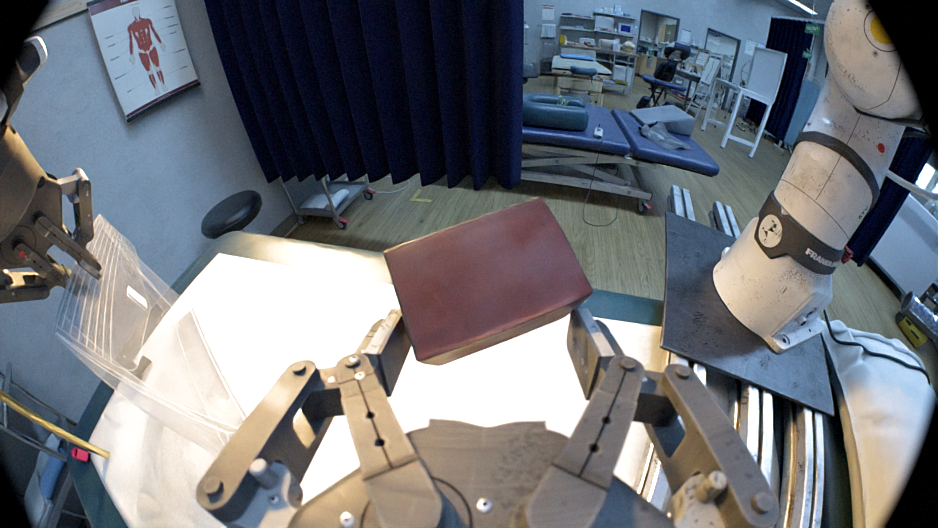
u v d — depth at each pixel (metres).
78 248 0.108
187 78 0.801
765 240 0.210
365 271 0.429
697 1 3.452
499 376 0.296
